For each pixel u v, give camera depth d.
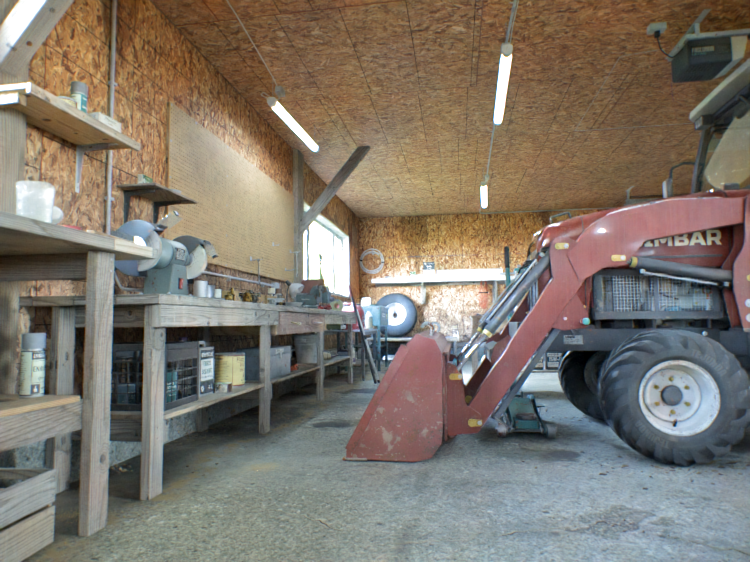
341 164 6.212
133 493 2.037
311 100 4.420
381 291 9.241
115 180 2.690
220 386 2.707
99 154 2.573
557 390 4.954
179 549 1.527
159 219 3.082
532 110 4.671
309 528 1.674
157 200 2.995
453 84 4.145
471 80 4.079
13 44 1.926
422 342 2.468
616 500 1.910
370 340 8.584
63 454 2.080
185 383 2.494
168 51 3.219
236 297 3.657
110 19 2.678
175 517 1.780
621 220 2.598
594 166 6.381
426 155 5.904
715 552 1.477
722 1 3.094
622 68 3.906
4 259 1.807
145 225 2.239
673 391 2.403
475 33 3.415
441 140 5.423
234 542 1.572
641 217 2.583
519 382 2.644
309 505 1.886
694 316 2.644
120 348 2.198
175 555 1.487
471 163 6.217
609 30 3.393
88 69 2.508
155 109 3.065
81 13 2.469
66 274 1.761
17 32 1.925
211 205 3.687
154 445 1.996
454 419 2.654
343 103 4.488
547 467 2.349
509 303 2.675
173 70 3.272
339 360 5.134
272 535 1.622
